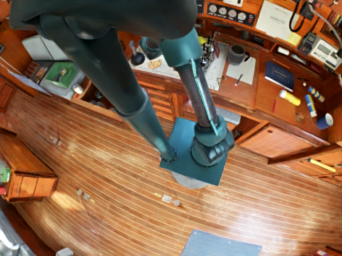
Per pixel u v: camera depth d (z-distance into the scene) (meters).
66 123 1.825
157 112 1.400
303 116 0.695
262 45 0.878
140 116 0.215
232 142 0.518
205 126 0.467
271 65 0.800
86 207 1.466
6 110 2.163
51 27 0.068
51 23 0.065
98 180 1.551
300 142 0.771
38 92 2.015
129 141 1.650
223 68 0.840
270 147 1.072
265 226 1.205
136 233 1.341
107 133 1.708
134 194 1.473
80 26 0.066
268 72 0.786
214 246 1.216
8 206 1.398
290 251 1.034
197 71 0.363
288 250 1.045
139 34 0.129
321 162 0.832
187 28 0.116
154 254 1.251
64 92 1.444
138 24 0.081
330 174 0.889
